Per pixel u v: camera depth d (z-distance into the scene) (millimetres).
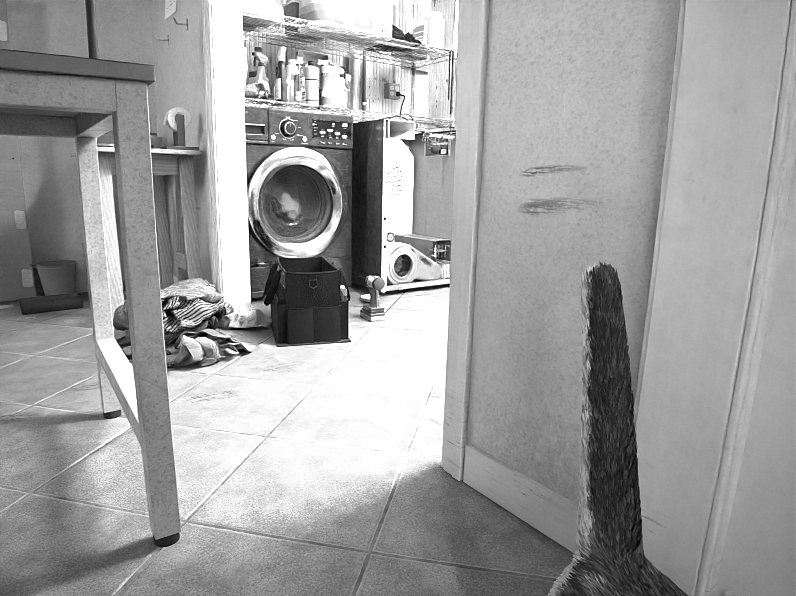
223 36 2153
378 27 3030
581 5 809
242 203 2337
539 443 981
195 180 2517
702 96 648
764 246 617
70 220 2841
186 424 1389
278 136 2666
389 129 2797
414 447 1301
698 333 687
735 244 638
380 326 2377
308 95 2875
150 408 860
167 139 2856
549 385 947
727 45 618
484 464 1091
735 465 684
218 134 2219
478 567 892
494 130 984
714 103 638
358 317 2524
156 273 827
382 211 2874
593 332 480
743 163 620
